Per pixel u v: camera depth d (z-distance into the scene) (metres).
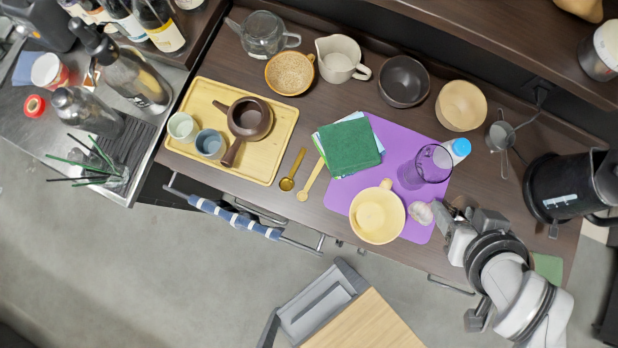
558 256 0.735
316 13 0.803
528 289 0.233
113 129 0.740
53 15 0.736
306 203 0.766
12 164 1.648
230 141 0.787
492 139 0.792
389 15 0.703
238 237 1.580
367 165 0.759
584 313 1.482
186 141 0.750
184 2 0.749
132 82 0.635
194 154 0.781
